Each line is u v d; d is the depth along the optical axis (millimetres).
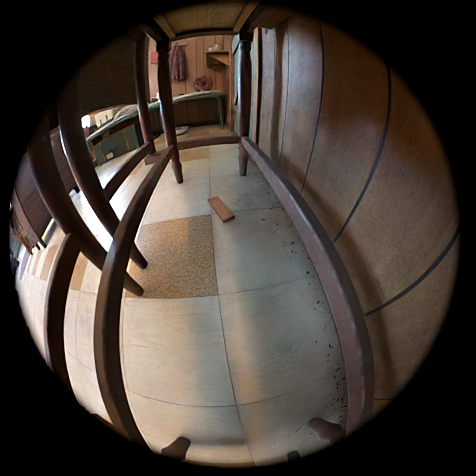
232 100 944
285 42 107
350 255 191
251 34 113
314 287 271
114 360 66
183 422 79
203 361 184
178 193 491
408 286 66
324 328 210
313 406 95
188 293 269
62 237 357
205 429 73
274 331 221
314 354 179
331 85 111
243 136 432
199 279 290
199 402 124
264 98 381
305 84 169
